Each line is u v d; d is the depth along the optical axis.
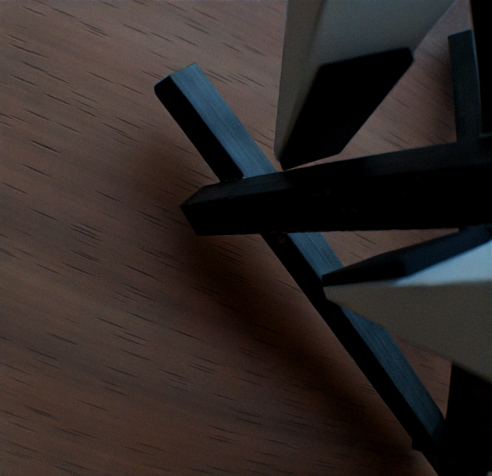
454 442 0.097
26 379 0.083
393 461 0.109
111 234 0.089
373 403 0.107
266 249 0.098
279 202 0.065
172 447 0.092
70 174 0.086
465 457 0.090
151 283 0.091
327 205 0.059
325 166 0.063
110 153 0.089
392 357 0.092
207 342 0.095
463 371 0.098
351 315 0.088
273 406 0.099
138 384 0.090
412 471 0.111
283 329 0.100
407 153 0.052
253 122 0.098
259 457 0.098
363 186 0.053
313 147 0.063
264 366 0.098
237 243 0.097
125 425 0.089
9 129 0.083
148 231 0.091
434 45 0.113
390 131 0.108
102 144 0.088
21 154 0.083
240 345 0.097
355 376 0.105
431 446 0.097
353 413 0.105
